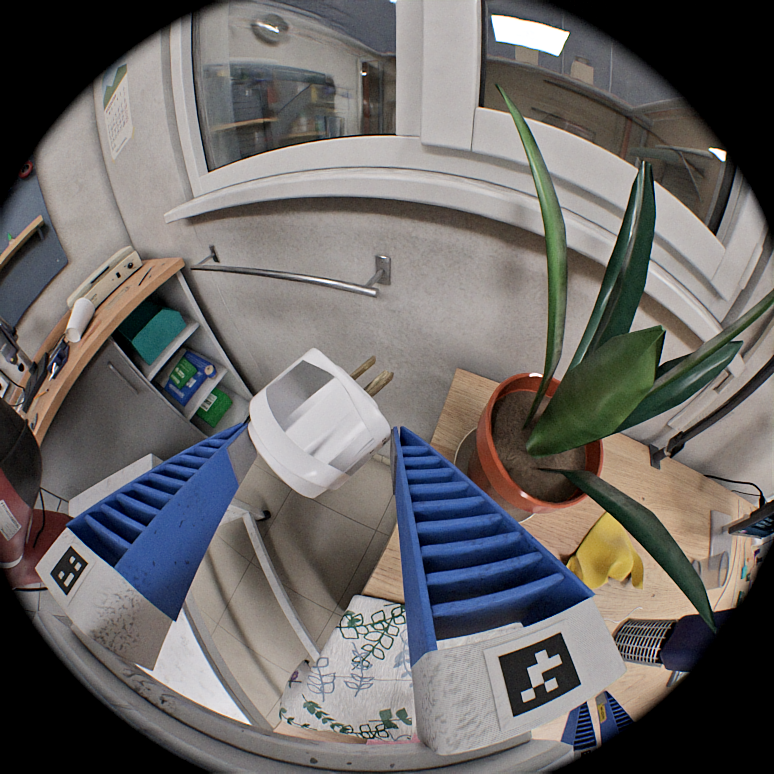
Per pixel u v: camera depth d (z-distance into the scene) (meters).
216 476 0.080
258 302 0.566
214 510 0.075
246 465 0.105
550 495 0.189
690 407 0.208
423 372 0.517
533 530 0.260
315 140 0.255
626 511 0.085
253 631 0.595
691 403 0.205
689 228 0.079
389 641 0.178
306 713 0.103
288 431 0.091
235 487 0.094
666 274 0.138
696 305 0.109
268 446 0.088
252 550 0.822
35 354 0.265
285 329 0.609
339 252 0.370
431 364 0.489
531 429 0.230
